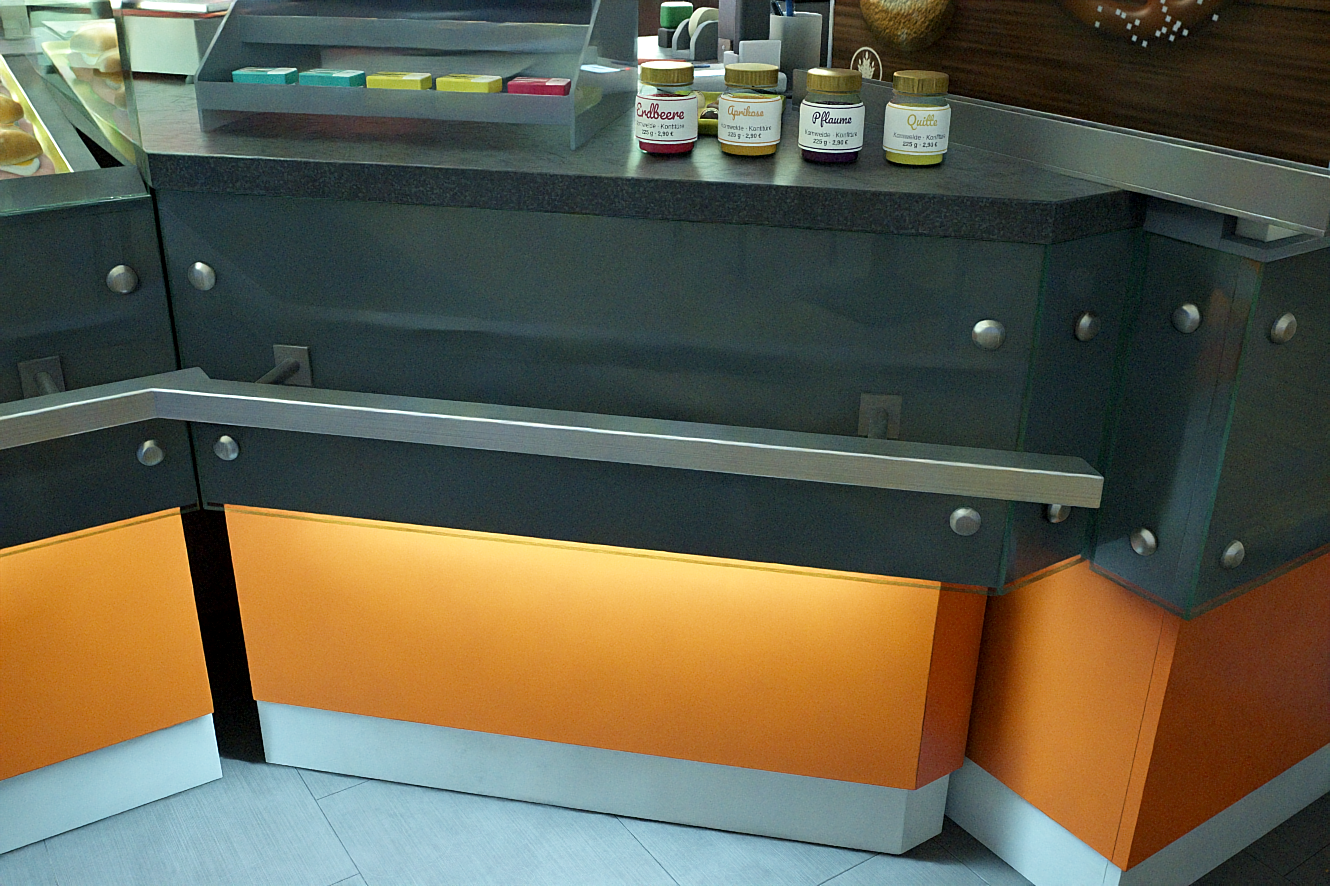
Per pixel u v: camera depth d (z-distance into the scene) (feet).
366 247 4.204
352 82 4.468
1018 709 5.028
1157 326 4.054
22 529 4.417
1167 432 4.112
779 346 4.064
